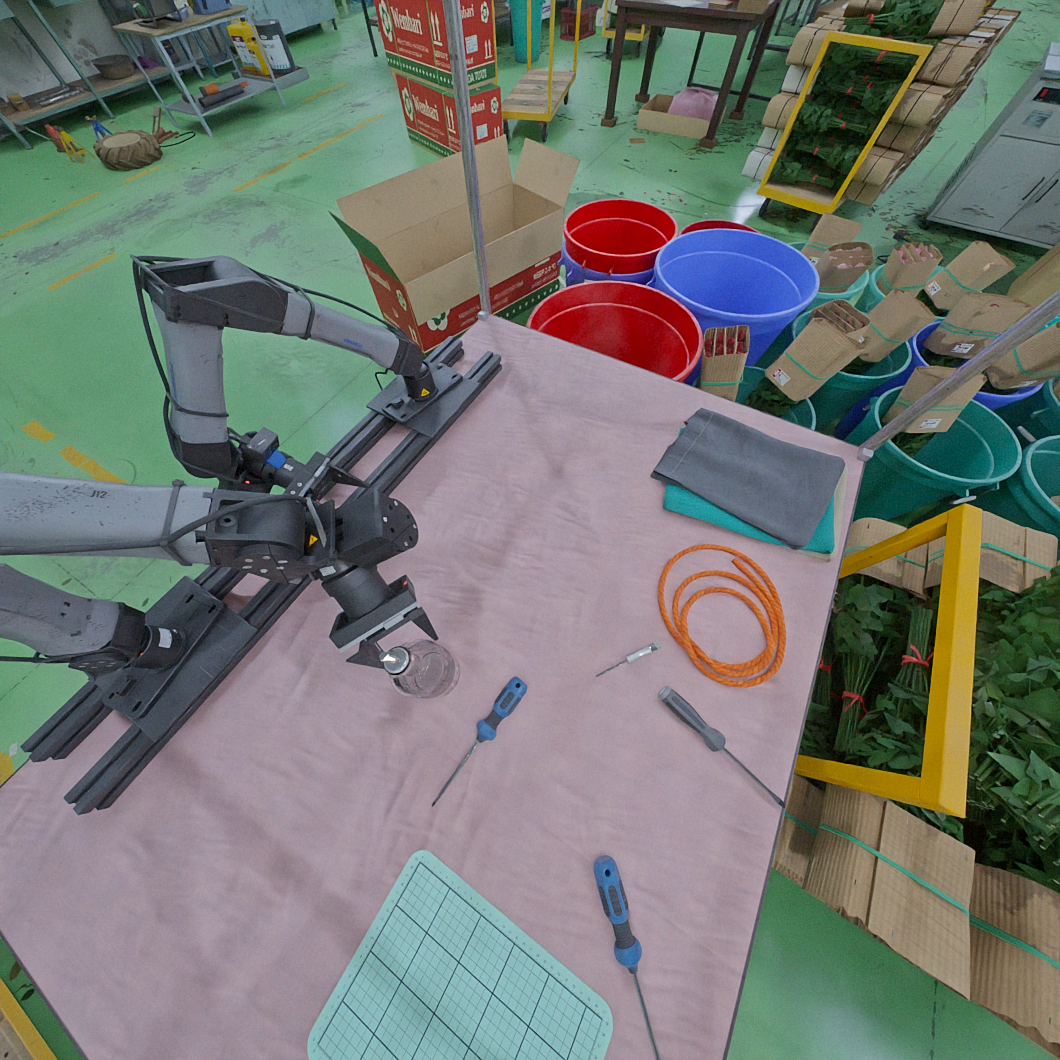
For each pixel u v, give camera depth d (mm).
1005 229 2440
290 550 326
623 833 487
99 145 3400
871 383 1366
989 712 563
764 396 1301
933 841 558
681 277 1631
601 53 4784
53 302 2512
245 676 588
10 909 467
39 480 253
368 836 492
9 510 238
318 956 441
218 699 573
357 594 399
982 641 704
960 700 515
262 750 540
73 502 256
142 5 3156
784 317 1259
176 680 544
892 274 1522
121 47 4311
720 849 477
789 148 2497
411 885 466
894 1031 943
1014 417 1395
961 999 965
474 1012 416
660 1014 413
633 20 3081
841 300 1327
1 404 2069
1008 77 4037
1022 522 1161
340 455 738
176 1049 410
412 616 421
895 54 1984
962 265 1503
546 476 751
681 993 420
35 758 507
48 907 467
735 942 438
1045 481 1317
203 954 444
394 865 477
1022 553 762
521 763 525
